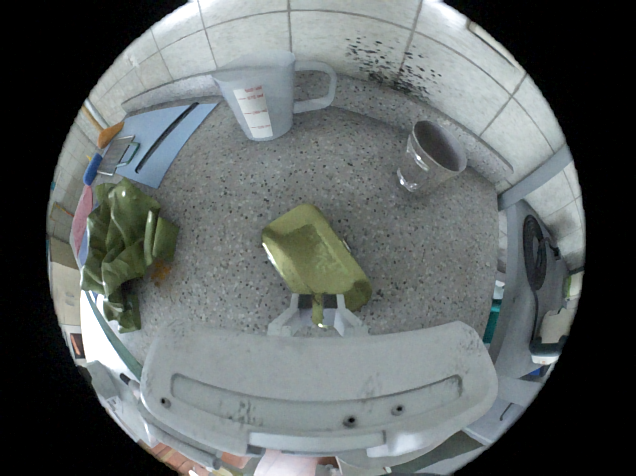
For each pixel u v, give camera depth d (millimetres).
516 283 176
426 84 164
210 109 259
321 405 63
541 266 174
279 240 182
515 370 135
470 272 201
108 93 164
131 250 171
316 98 249
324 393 66
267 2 80
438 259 205
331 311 129
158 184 223
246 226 211
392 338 93
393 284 199
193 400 54
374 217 215
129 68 119
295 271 176
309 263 178
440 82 148
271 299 194
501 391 96
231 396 62
